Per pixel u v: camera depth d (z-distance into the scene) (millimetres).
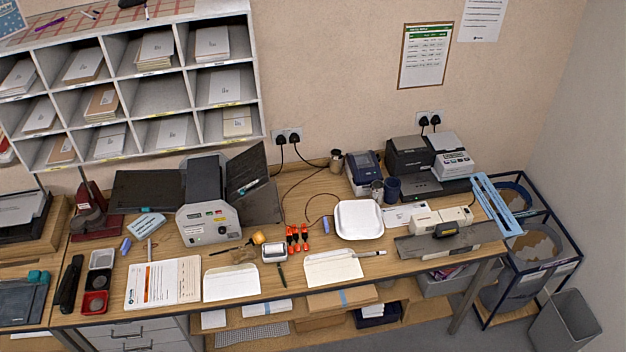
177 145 1476
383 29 1620
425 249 1613
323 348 2242
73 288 1548
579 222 1969
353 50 1664
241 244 1713
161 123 1578
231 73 1523
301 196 1902
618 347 1721
